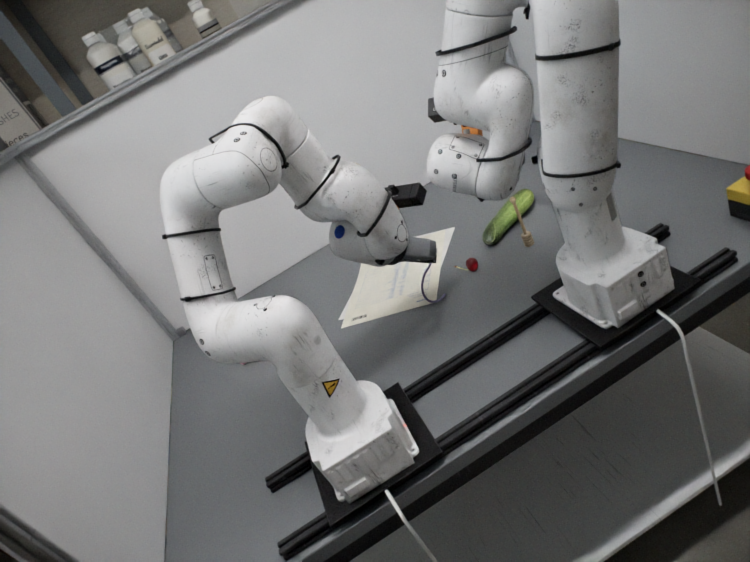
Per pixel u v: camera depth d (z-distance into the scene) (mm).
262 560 760
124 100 1238
